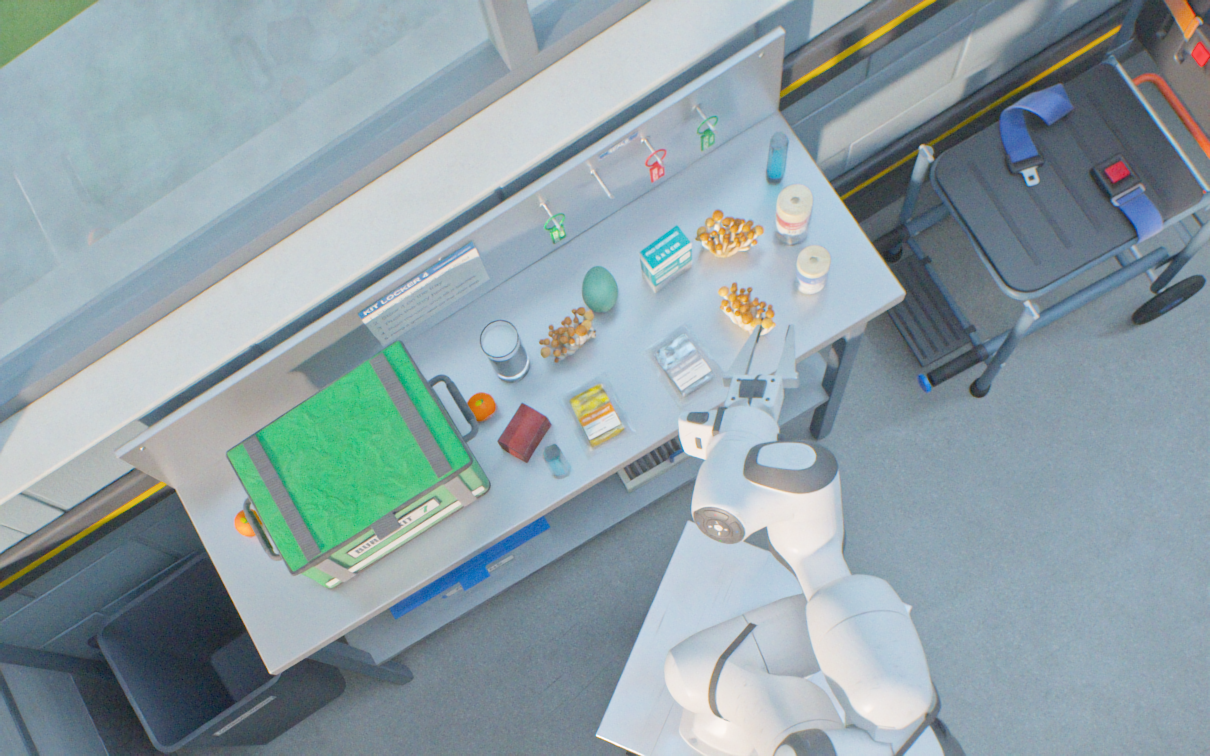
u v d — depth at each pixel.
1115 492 2.608
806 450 1.503
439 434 1.843
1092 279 2.674
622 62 1.793
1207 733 2.510
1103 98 2.239
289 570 1.868
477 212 1.895
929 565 2.670
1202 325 2.613
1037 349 2.680
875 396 2.742
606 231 2.029
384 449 1.859
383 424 1.865
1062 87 2.250
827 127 2.251
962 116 2.459
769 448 1.520
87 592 2.476
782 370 1.667
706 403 1.955
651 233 2.011
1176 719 2.526
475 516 2.014
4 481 1.926
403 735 2.876
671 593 2.009
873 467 2.723
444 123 1.817
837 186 2.471
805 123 2.191
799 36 1.905
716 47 1.811
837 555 1.552
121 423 1.895
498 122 1.823
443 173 1.832
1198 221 2.642
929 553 2.674
